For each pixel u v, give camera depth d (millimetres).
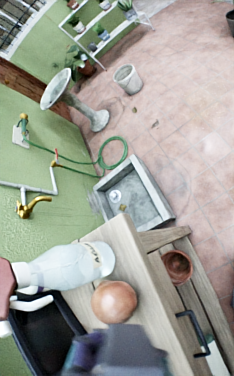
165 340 195
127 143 1383
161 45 1328
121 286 214
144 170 1068
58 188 996
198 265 718
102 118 1548
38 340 216
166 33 1311
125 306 192
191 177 1018
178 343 183
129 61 1567
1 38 1171
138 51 1513
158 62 1318
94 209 1182
